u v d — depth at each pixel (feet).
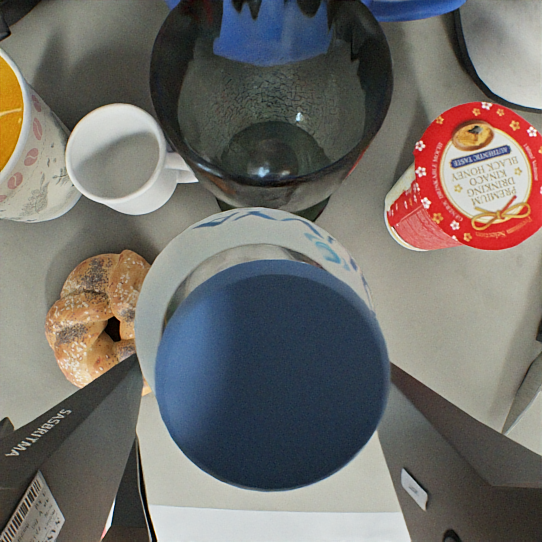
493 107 0.698
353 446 0.213
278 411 0.209
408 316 1.048
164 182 0.944
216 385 0.207
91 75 1.065
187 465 1.037
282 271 0.209
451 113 0.698
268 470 0.210
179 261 0.336
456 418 0.298
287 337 0.208
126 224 1.054
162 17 1.069
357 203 1.055
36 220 0.984
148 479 1.036
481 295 1.049
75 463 0.281
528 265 1.051
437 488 0.285
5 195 0.759
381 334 0.219
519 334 1.046
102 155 1.014
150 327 0.333
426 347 1.046
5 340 1.046
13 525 0.217
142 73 1.065
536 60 0.835
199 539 3.129
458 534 0.260
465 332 1.047
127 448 0.363
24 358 1.045
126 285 0.956
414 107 1.062
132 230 1.053
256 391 0.208
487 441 0.270
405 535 3.129
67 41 1.068
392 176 1.057
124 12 1.070
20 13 1.049
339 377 0.211
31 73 1.065
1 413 1.041
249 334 0.207
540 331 1.022
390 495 1.035
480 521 0.238
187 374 0.206
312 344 0.209
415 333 1.046
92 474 0.304
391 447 0.357
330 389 0.211
